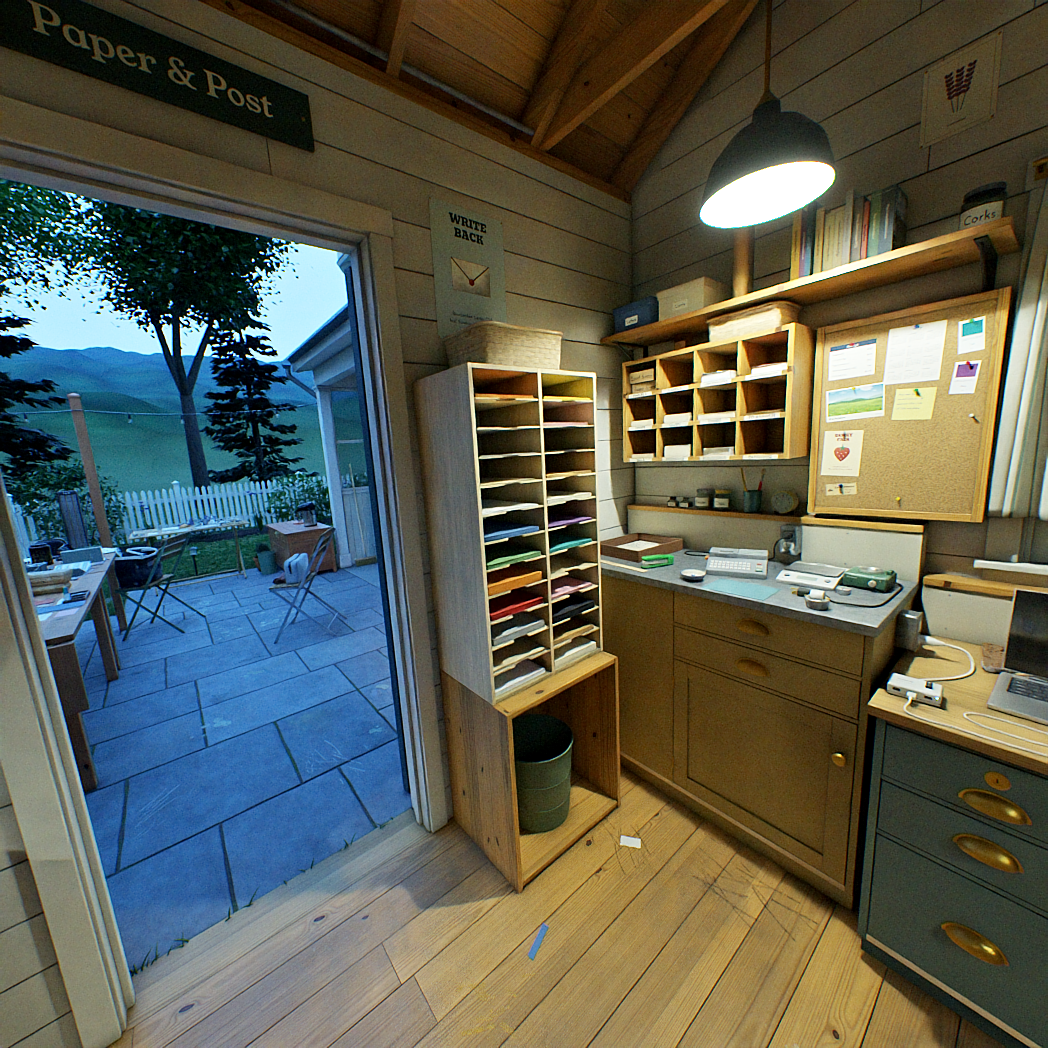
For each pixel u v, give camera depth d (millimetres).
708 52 1627
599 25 1493
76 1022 1043
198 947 1294
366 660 3080
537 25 1426
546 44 1480
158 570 3872
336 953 1261
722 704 1478
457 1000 1135
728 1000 1100
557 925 1297
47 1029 1023
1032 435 1159
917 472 1333
